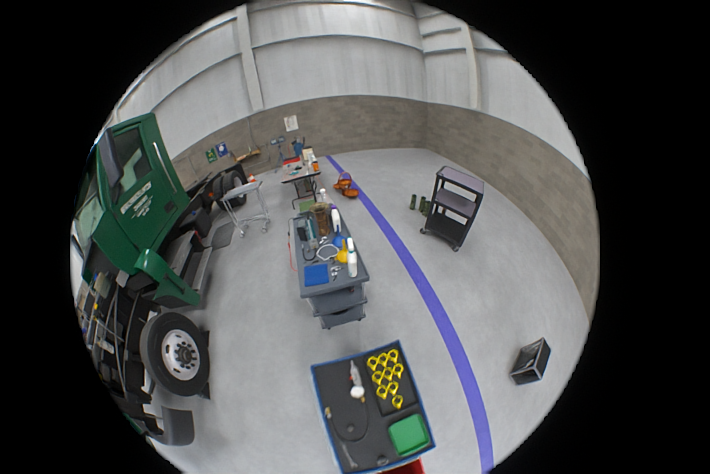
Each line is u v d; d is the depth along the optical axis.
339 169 4.664
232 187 3.373
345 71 3.469
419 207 2.824
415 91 4.165
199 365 1.234
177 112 2.464
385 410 0.499
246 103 3.610
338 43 2.383
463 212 1.730
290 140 5.163
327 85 3.874
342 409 0.534
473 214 1.581
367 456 0.330
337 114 4.764
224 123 3.852
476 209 1.510
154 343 0.724
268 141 4.945
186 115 2.824
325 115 4.718
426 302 1.737
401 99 4.431
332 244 1.304
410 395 0.526
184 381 0.866
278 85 3.476
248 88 3.193
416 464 0.306
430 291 1.819
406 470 0.376
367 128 5.370
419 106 4.657
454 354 1.252
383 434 0.412
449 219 2.362
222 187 3.390
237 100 3.381
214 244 3.047
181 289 1.321
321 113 4.628
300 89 3.814
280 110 4.180
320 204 1.274
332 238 1.352
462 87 2.435
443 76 2.768
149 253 0.969
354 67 3.346
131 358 0.476
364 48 2.614
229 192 2.528
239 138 4.465
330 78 3.656
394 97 4.365
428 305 1.707
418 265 2.098
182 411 0.539
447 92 3.215
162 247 1.668
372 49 2.644
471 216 1.665
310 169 2.948
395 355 0.680
